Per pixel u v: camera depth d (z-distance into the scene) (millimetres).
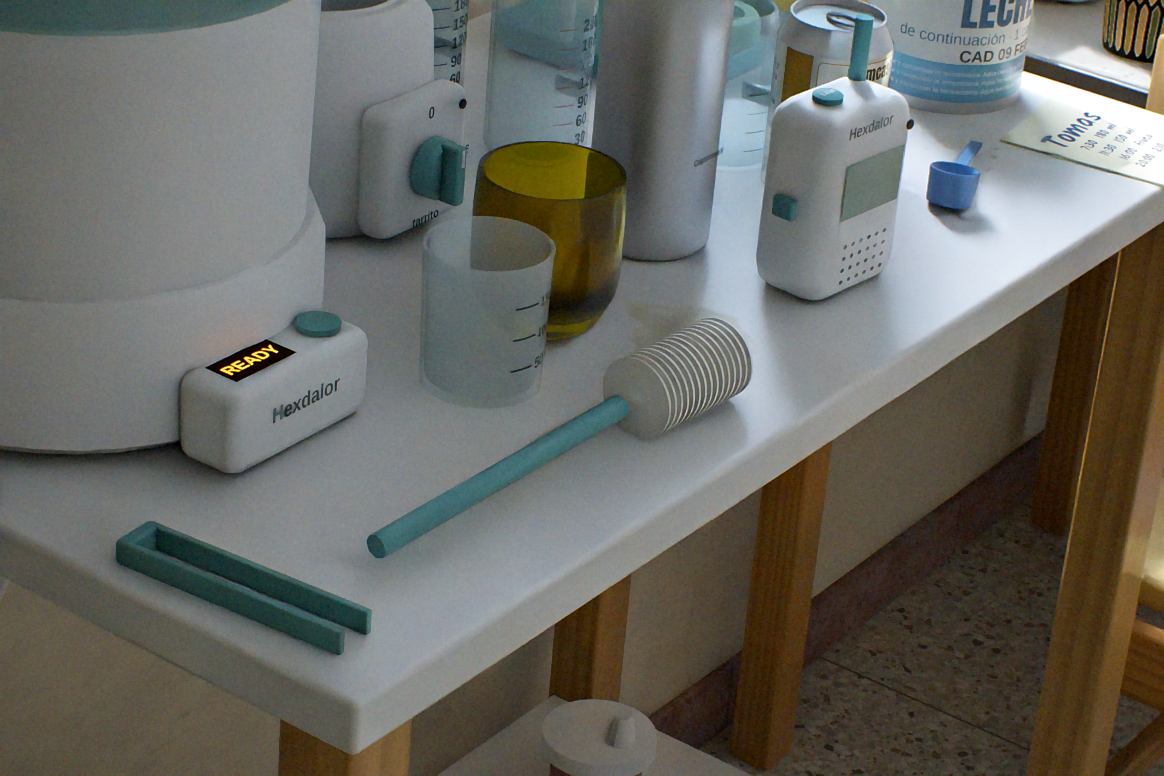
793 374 1522
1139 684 2085
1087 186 1769
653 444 1444
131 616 1294
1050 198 1749
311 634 1261
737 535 2596
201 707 2011
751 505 2598
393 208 1599
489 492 1363
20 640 1826
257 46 1332
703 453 1440
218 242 1364
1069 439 2996
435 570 1325
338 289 1568
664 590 2517
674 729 2600
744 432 1462
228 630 1268
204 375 1366
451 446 1426
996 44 1838
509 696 2357
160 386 1368
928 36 1834
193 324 1363
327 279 1577
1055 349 3057
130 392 1364
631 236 1618
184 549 1311
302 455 1407
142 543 1309
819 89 1564
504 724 2366
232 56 1322
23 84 1292
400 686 1249
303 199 1429
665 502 1396
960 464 2954
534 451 1385
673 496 1401
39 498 1353
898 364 1551
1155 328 1886
